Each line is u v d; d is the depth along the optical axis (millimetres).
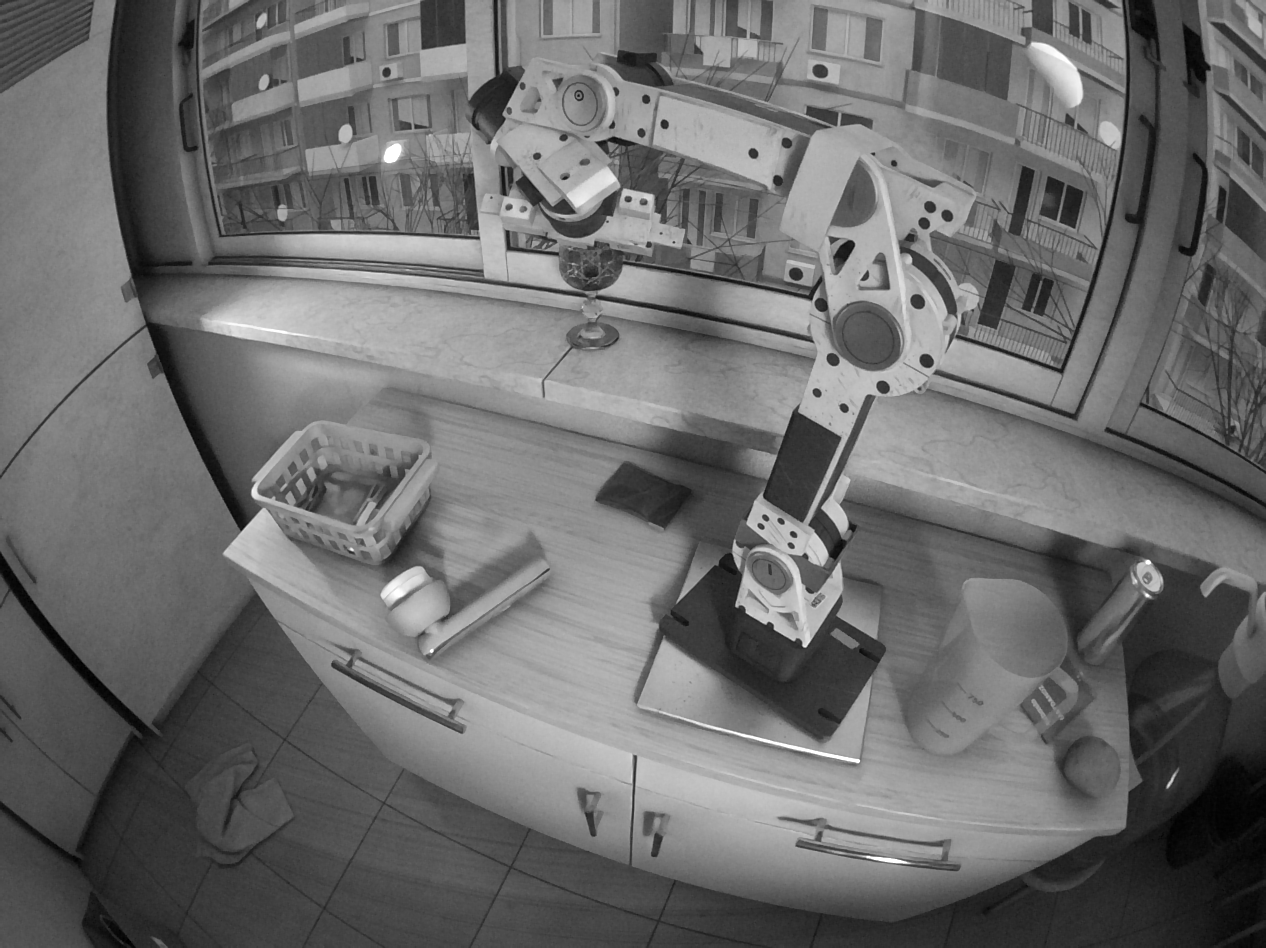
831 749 506
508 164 453
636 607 642
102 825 857
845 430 371
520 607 639
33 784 599
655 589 660
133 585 1047
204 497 1260
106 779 973
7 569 773
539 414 868
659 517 730
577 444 838
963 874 581
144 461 1043
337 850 1045
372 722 951
